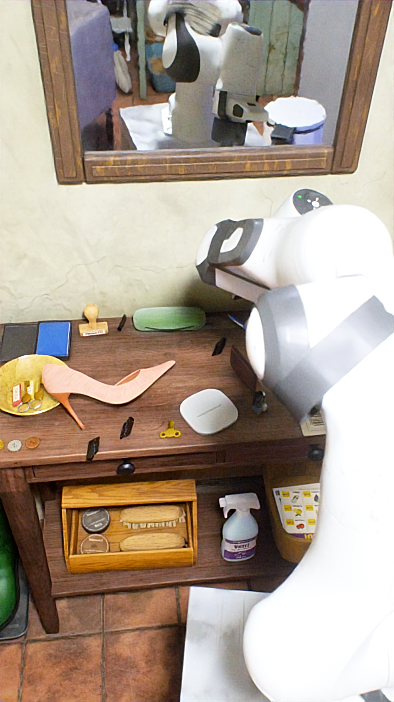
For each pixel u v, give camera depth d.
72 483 1.998
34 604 1.924
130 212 1.386
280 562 1.809
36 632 1.872
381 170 1.383
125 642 1.857
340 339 0.601
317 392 0.598
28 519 1.475
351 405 0.604
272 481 1.973
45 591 1.703
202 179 1.352
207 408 1.380
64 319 1.563
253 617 0.733
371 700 0.781
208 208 1.400
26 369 1.425
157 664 1.821
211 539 1.849
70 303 1.532
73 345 1.504
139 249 1.451
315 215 0.700
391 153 1.359
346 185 1.398
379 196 1.425
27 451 1.305
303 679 0.691
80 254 1.443
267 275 0.811
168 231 1.428
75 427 1.347
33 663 1.817
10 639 1.846
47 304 1.526
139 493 1.705
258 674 0.709
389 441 0.573
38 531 1.548
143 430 1.345
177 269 1.499
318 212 0.703
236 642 1.075
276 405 1.397
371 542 0.613
